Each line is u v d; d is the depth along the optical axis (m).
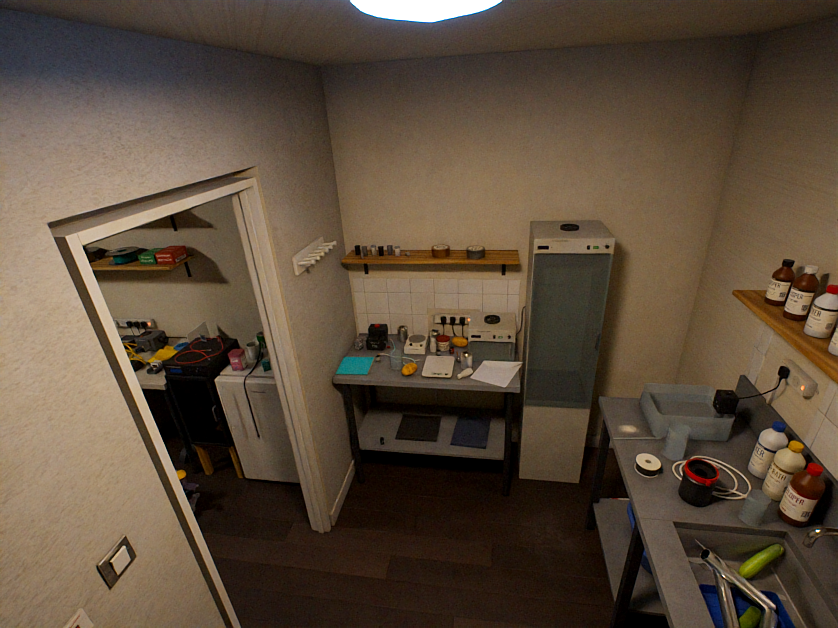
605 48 2.053
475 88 2.214
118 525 1.114
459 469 2.972
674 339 2.651
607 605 2.129
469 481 2.873
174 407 2.817
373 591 2.251
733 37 1.959
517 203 2.437
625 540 2.195
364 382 2.484
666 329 2.631
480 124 2.286
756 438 1.846
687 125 2.140
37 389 0.907
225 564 2.428
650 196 2.312
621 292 2.572
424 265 2.692
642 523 1.511
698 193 2.269
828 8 1.349
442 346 2.692
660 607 1.900
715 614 1.397
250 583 2.322
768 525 1.478
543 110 2.210
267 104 1.773
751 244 1.968
